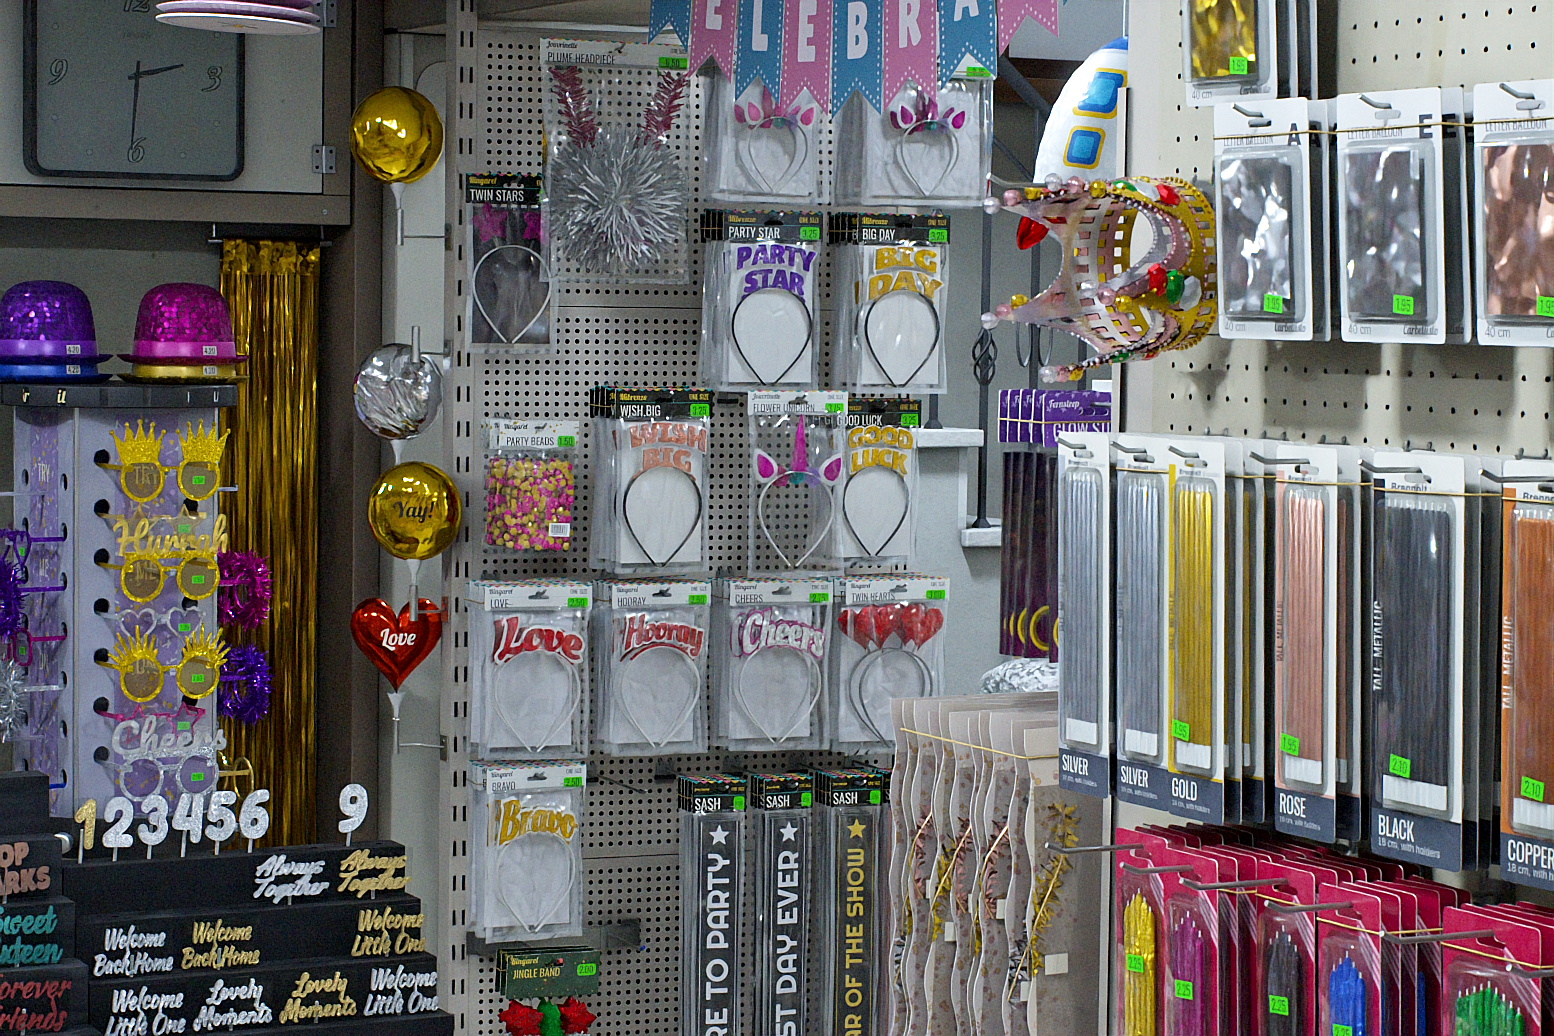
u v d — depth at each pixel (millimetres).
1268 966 2504
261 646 5321
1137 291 2648
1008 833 2943
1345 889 2399
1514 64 2427
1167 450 2597
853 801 4980
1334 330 2567
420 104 4950
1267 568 2569
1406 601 2377
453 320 4942
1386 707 2400
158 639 4830
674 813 5115
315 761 5433
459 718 4980
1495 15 2444
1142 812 2847
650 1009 5120
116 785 4806
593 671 5085
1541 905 2417
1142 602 2622
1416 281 2408
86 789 4781
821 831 5028
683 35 4320
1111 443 2609
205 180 5100
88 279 5215
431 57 5238
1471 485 2343
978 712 3001
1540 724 2277
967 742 2997
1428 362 2515
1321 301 2544
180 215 5131
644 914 5107
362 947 4054
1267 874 2512
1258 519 2549
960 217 7157
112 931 3910
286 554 5327
